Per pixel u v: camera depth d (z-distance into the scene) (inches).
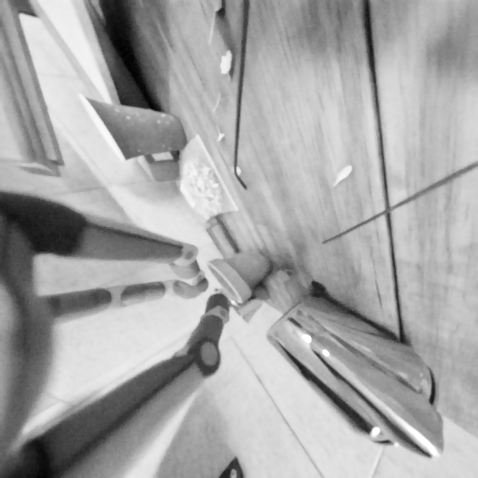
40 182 11.40
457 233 2.84
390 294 4.65
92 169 12.79
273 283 11.66
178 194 16.43
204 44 4.46
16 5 8.28
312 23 2.69
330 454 6.80
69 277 12.69
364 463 6.32
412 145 2.63
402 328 5.06
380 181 3.27
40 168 7.96
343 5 2.35
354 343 4.52
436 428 2.88
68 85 11.67
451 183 2.56
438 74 2.10
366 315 5.99
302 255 6.84
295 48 3.04
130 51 7.71
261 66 3.68
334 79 2.88
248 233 9.79
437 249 3.19
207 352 2.32
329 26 2.57
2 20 7.05
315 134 3.66
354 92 2.79
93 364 14.03
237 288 7.52
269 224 7.38
